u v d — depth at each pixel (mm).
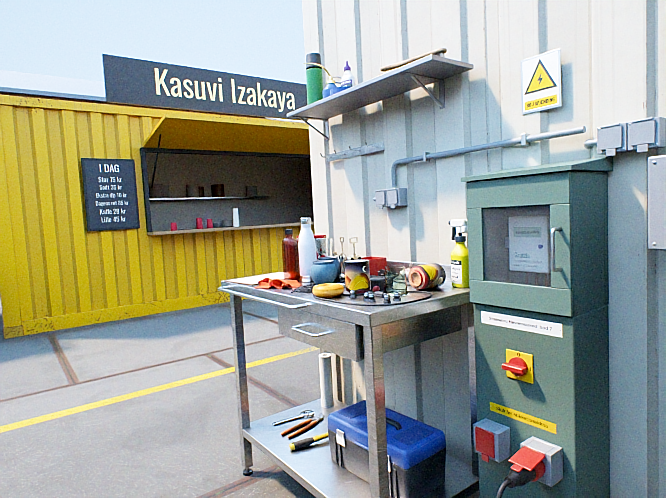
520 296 1226
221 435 2435
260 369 3467
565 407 1166
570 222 1105
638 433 1217
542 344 1202
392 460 1452
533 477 1135
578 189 1124
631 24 1149
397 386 1968
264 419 2101
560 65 1296
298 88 6949
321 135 2260
